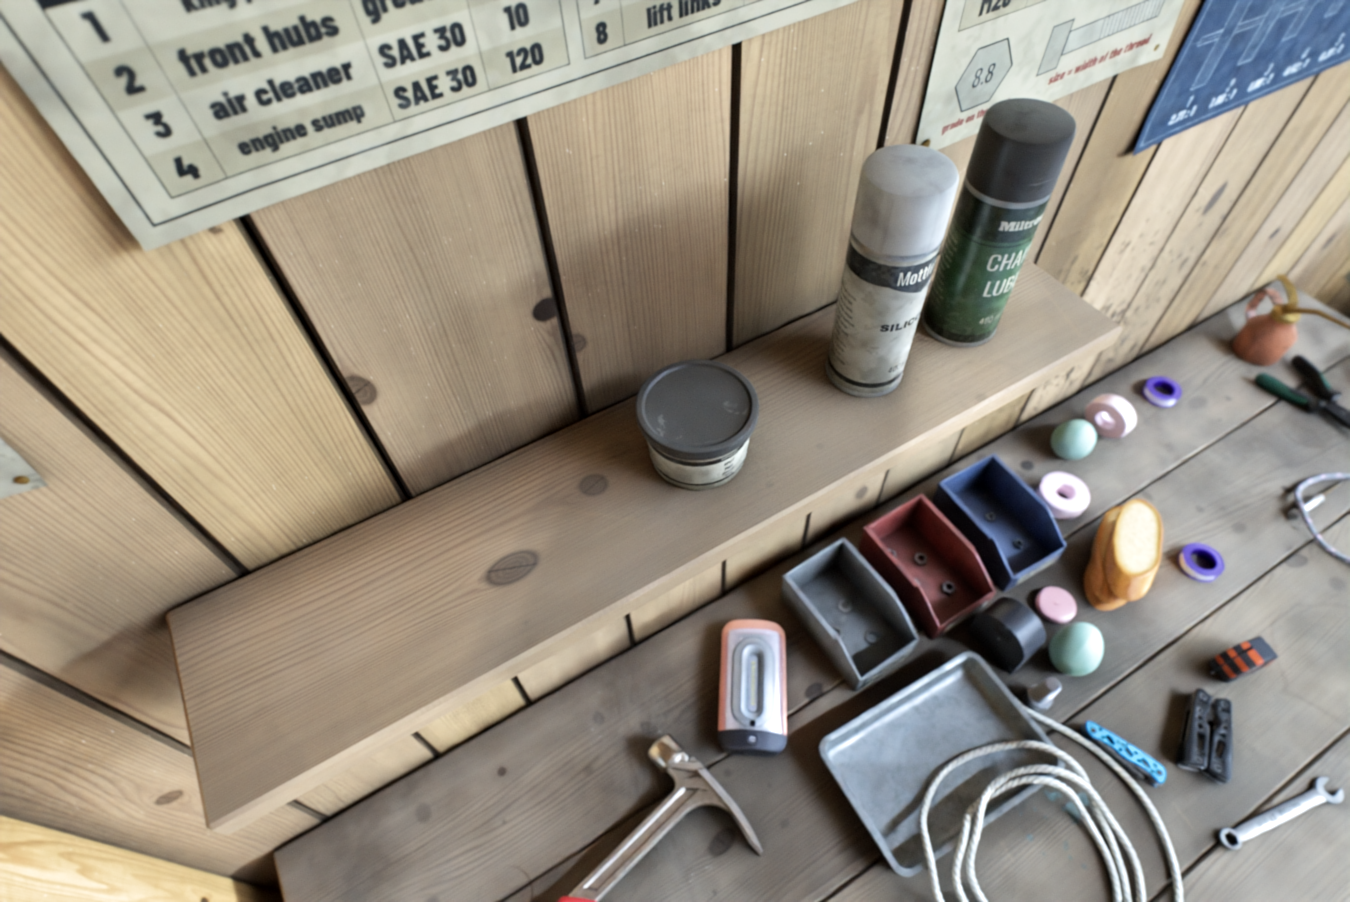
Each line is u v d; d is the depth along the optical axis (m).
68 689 0.562
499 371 0.562
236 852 0.868
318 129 0.379
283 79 0.356
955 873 0.840
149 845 0.762
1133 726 0.955
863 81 0.551
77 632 0.526
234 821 0.469
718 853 0.885
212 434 0.473
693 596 1.045
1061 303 0.710
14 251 0.351
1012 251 0.596
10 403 0.397
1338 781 0.909
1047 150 0.526
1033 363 0.666
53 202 0.345
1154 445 1.216
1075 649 0.960
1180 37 0.726
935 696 0.982
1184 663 1.002
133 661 0.574
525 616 0.537
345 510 0.580
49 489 0.442
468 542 0.575
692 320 0.636
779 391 0.656
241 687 0.513
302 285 0.435
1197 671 0.995
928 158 0.515
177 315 0.410
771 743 0.925
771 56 0.494
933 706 0.975
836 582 1.085
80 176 0.344
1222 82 0.818
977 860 0.872
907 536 1.126
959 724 0.960
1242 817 0.891
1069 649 0.964
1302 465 1.183
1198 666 0.999
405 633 0.532
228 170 0.370
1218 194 1.033
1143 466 1.192
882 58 0.545
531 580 0.554
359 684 0.511
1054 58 0.641
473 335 0.525
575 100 0.443
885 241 0.522
